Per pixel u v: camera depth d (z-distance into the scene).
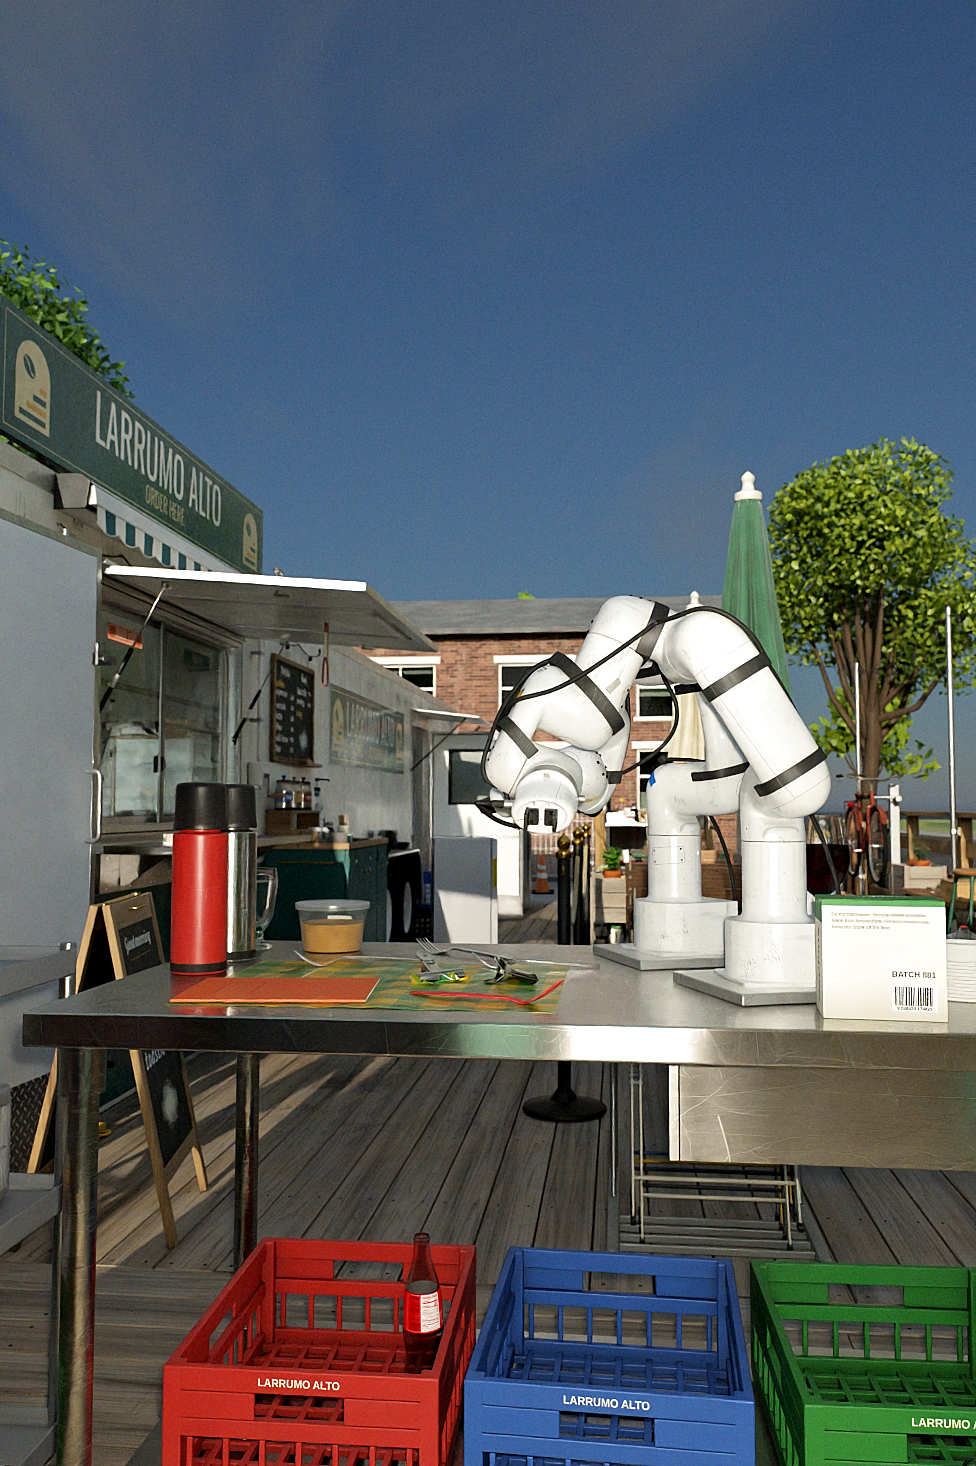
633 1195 2.817
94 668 3.658
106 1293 2.561
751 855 1.426
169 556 4.360
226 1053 5.032
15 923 3.224
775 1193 3.010
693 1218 2.977
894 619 18.181
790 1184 2.801
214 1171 3.410
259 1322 1.768
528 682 1.426
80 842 3.566
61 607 3.472
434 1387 1.359
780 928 1.382
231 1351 1.634
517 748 1.399
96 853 3.893
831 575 17.942
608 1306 1.734
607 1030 1.212
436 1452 1.354
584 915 6.870
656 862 1.710
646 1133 3.813
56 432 3.838
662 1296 1.729
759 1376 1.634
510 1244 2.847
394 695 9.419
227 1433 1.379
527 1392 1.347
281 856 5.907
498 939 9.346
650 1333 1.728
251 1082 1.895
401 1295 1.771
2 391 3.502
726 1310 1.683
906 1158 1.284
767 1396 1.584
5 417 3.519
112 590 4.075
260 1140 3.726
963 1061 1.170
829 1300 2.526
